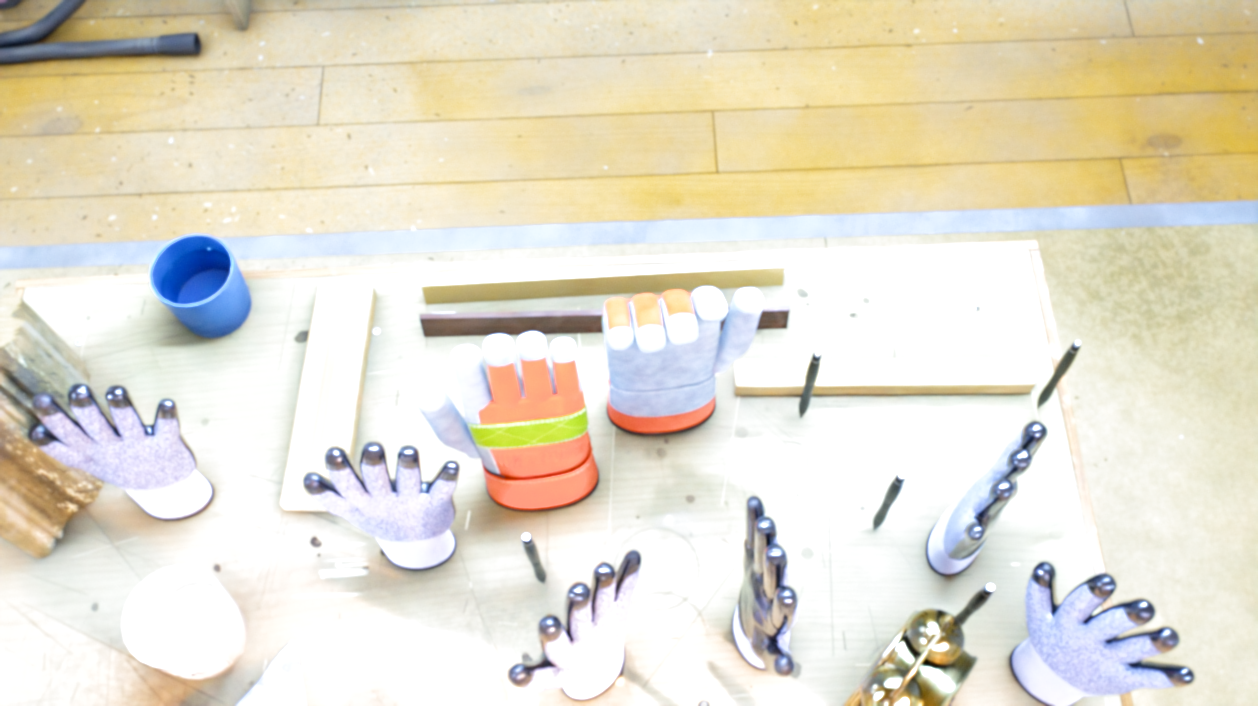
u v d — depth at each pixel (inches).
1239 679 74.86
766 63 95.74
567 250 88.42
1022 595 45.26
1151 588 77.36
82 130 93.30
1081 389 83.40
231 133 93.10
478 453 43.25
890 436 48.05
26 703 43.75
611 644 40.66
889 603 45.16
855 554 45.98
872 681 38.88
